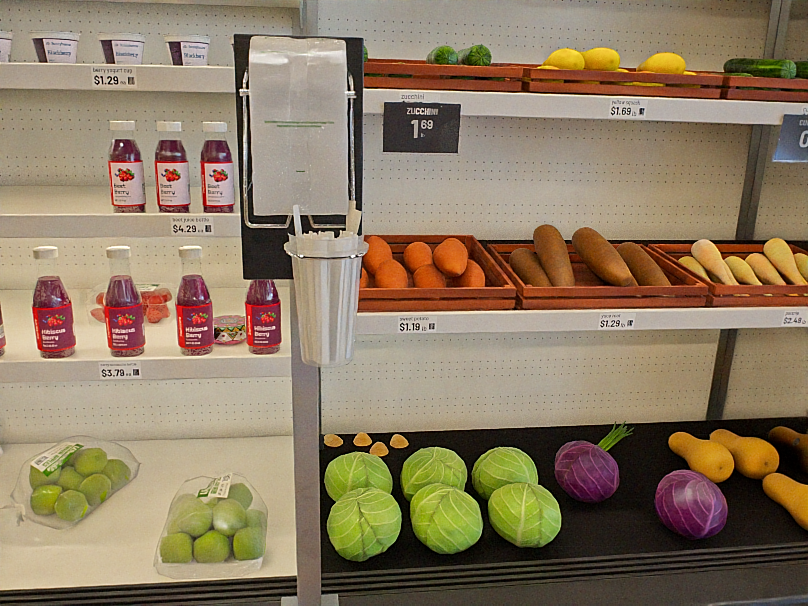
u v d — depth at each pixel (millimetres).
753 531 1514
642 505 1609
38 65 1128
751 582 1264
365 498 1371
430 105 1221
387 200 1756
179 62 1188
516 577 1303
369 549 1337
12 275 1694
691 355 1995
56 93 1588
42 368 1219
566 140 1769
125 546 1414
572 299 1321
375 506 1355
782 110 1308
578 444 1613
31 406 1796
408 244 1634
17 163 1621
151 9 1563
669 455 1848
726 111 1295
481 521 1407
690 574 1284
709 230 1890
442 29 1654
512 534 1387
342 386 1888
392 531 1348
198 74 1163
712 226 1887
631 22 1703
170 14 1571
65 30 1553
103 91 1600
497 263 1487
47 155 1625
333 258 741
